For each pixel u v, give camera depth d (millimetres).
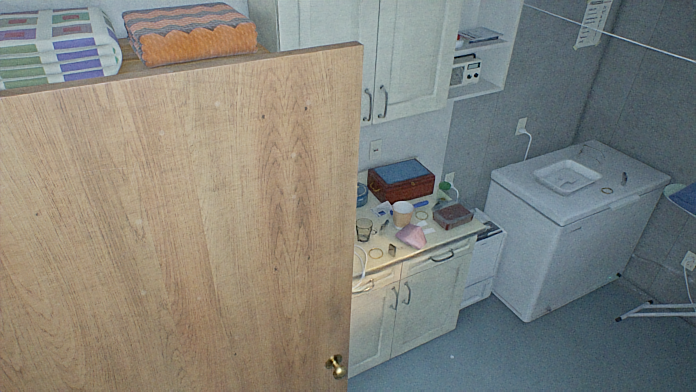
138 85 843
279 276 1263
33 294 954
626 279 3306
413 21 1841
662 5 2671
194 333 1222
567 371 2689
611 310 3072
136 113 866
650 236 3072
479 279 2899
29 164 825
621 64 2957
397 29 1832
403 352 2645
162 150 926
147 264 1045
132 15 1558
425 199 2503
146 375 1218
